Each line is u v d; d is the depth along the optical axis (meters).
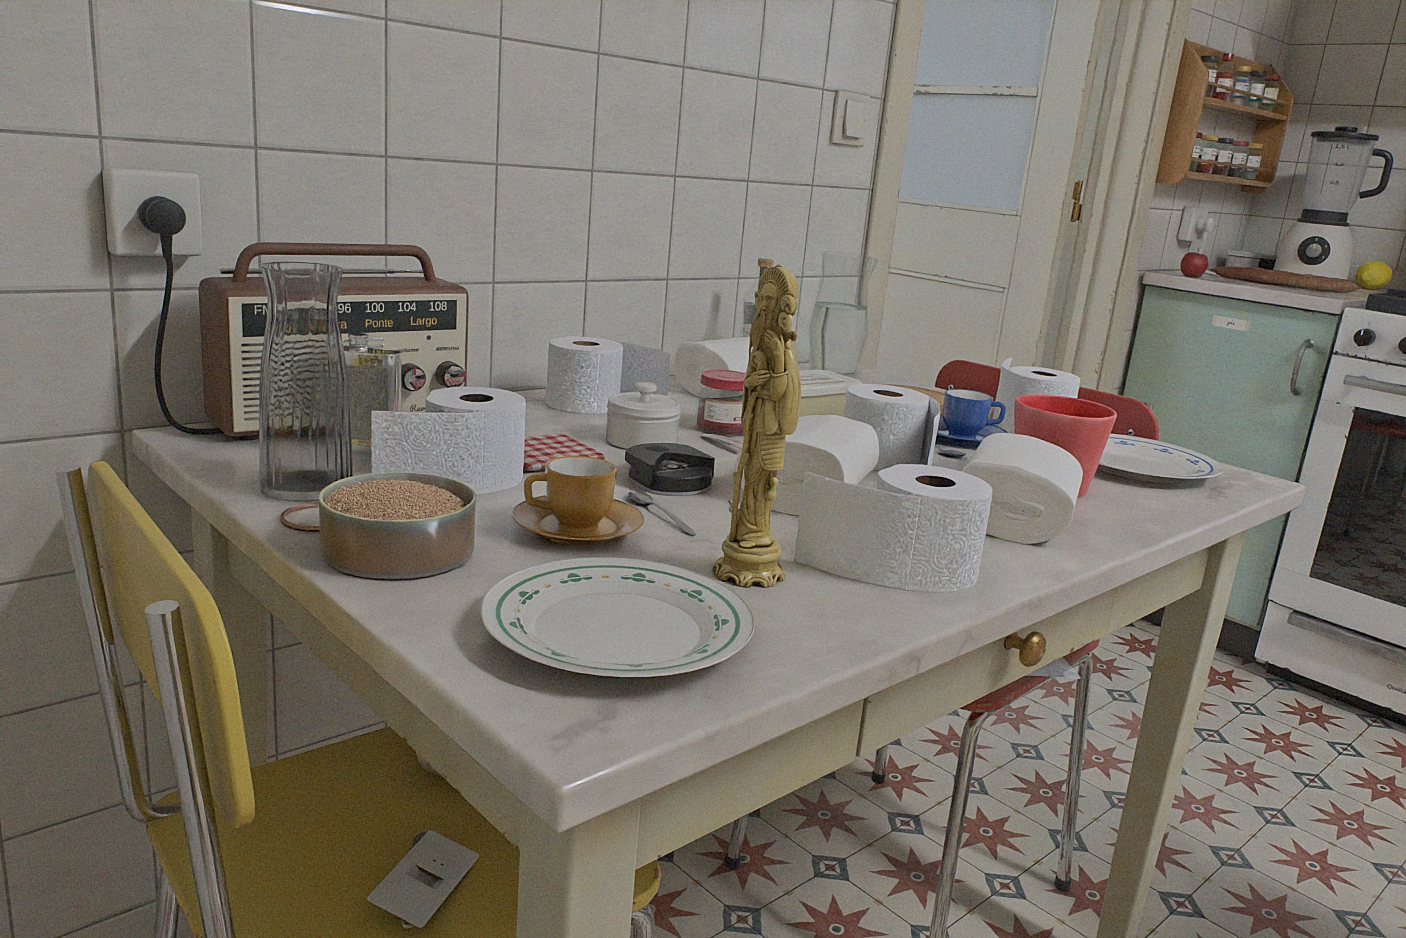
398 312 1.135
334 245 1.114
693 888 1.617
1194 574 1.283
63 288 1.043
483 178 1.320
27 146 0.992
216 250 1.130
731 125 1.572
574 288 1.460
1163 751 1.380
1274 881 1.760
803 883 1.650
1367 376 2.234
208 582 1.102
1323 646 2.379
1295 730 2.272
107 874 1.237
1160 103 2.409
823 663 0.720
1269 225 2.917
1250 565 2.502
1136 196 2.470
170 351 1.127
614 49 1.399
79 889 1.219
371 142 1.212
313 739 1.375
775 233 1.698
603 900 0.667
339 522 0.779
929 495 0.841
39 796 1.161
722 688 0.674
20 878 1.171
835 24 1.661
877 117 1.787
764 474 0.822
